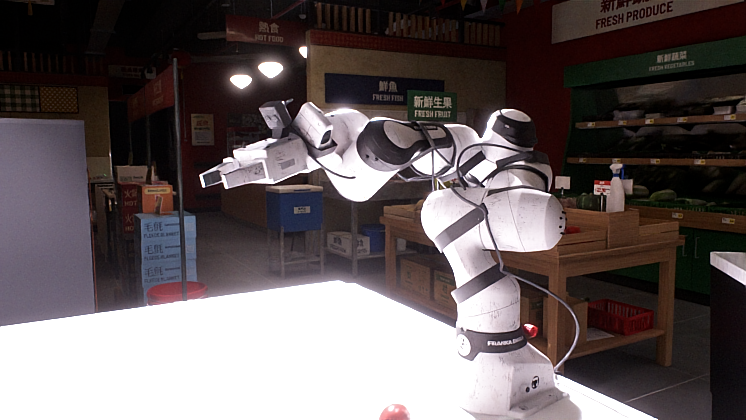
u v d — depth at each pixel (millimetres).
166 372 1160
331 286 1878
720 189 4656
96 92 8216
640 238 2855
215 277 5290
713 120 4361
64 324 1495
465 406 985
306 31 5684
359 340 1346
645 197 4946
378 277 5224
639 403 2619
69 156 2323
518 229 923
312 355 1251
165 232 2970
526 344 1017
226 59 9234
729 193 4602
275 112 940
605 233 2718
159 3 6542
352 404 1010
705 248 4126
